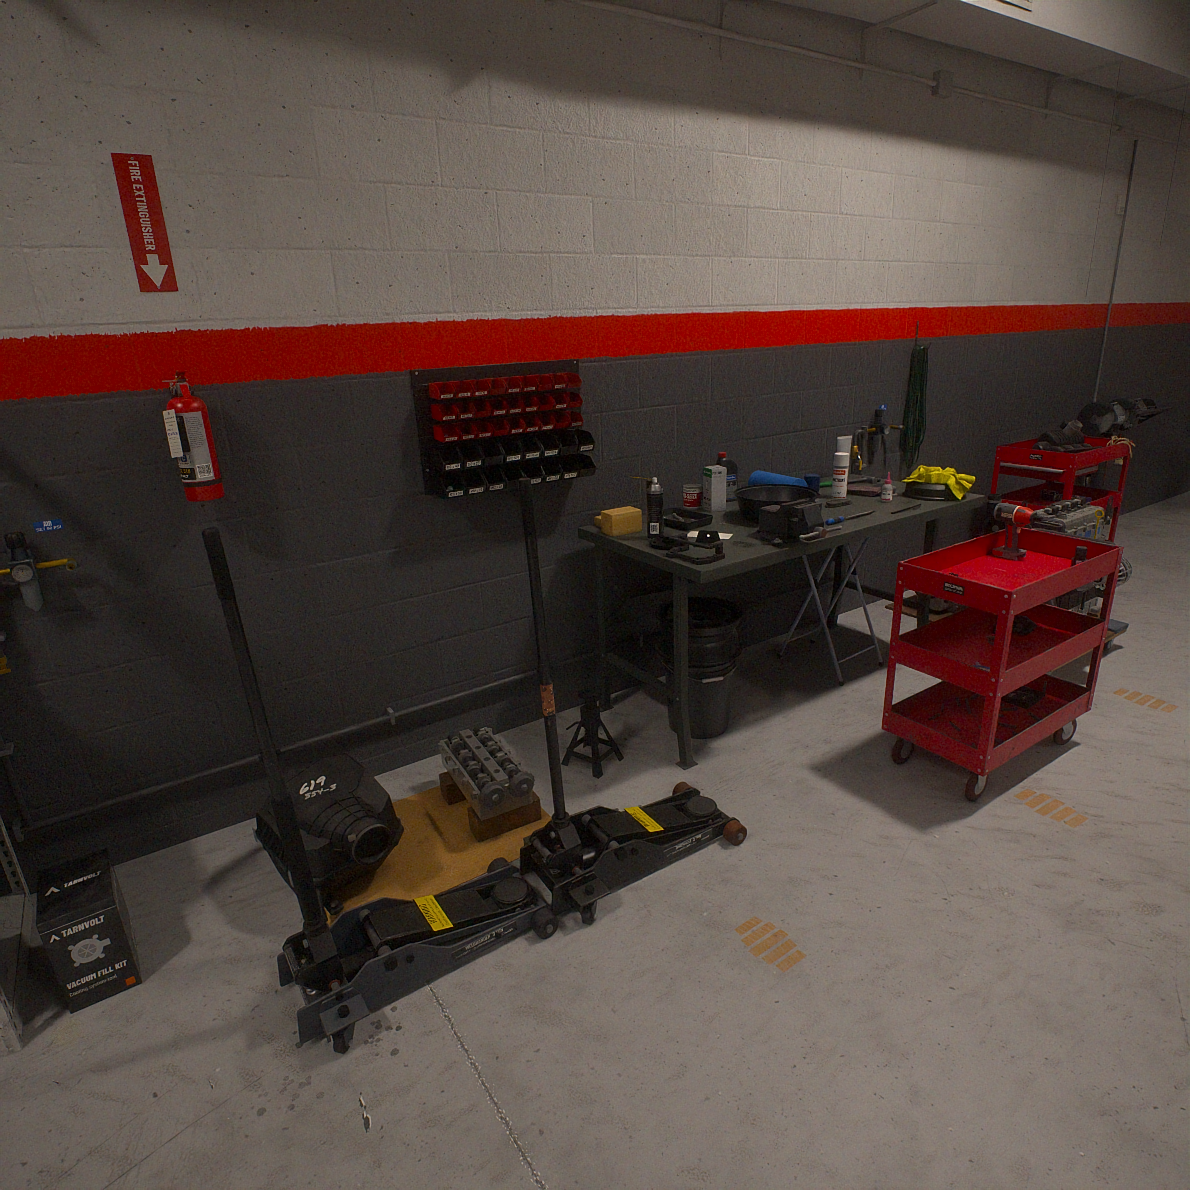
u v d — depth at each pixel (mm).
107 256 2045
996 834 2443
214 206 2154
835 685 3499
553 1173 1505
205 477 2200
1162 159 5094
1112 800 2582
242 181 2176
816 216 3453
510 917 2110
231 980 2002
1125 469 4516
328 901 2169
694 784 2790
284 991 1963
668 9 2778
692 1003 1881
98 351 2090
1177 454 6527
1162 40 3932
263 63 2127
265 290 2284
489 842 2512
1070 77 4072
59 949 1855
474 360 2717
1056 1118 1560
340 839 2139
